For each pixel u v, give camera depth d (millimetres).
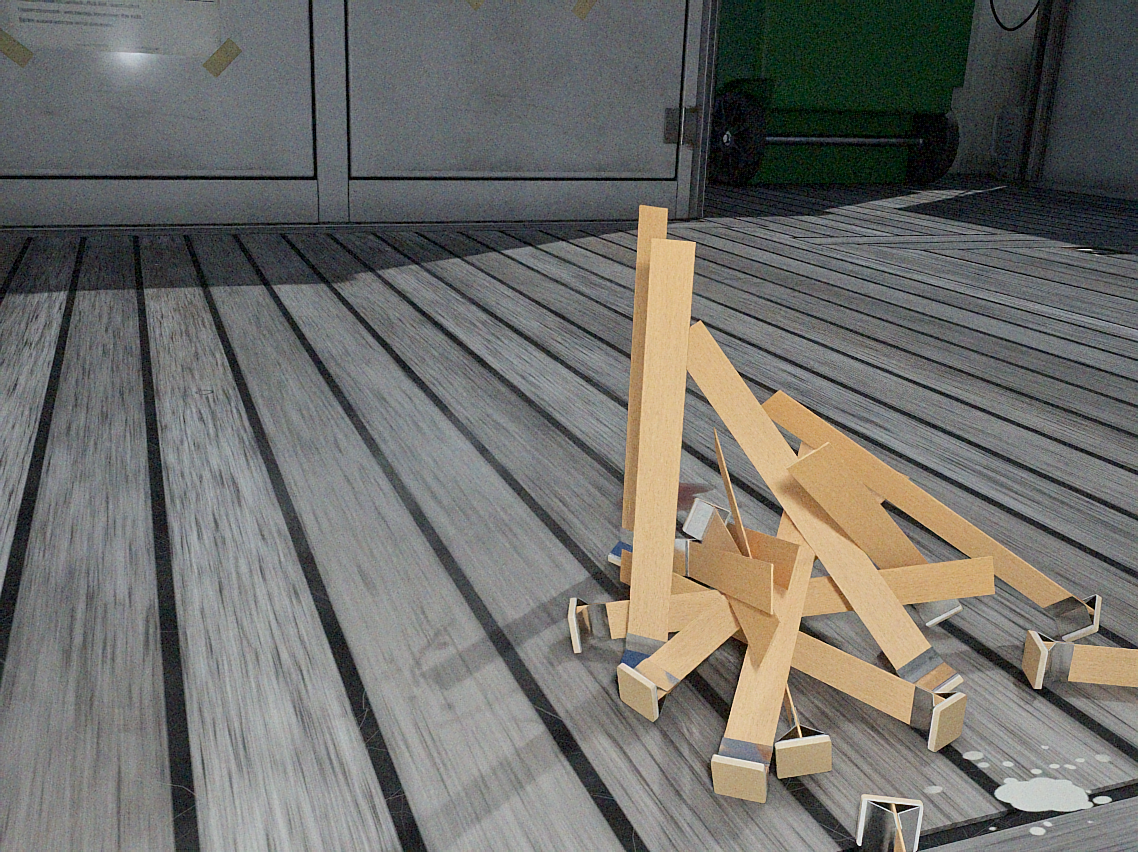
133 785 282
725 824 275
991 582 345
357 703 322
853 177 2129
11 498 462
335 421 578
